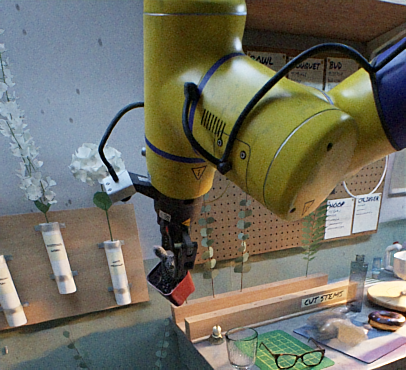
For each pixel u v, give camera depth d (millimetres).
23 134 722
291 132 250
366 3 816
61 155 840
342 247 1356
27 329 968
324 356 790
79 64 787
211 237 1072
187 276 594
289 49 949
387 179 1317
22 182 774
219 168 295
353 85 326
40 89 775
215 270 1046
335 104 318
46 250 892
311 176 261
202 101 288
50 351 1021
